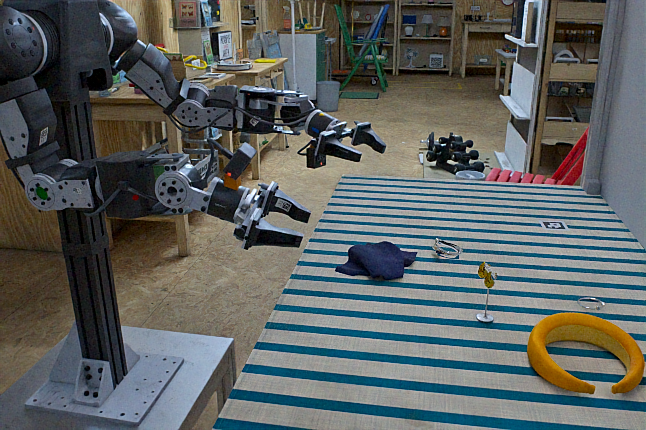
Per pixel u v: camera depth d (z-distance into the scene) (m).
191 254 2.992
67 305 2.491
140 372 1.246
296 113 1.202
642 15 1.380
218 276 2.757
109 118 2.778
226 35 4.663
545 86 3.398
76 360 1.179
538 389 0.832
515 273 1.185
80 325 1.145
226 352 1.345
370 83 8.834
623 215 1.450
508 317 1.022
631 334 0.966
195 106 1.182
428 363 0.895
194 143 4.181
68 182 0.860
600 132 1.634
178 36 3.622
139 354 1.290
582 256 1.261
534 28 3.445
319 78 6.995
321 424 0.767
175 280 2.718
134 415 1.116
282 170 4.427
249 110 1.206
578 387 0.811
